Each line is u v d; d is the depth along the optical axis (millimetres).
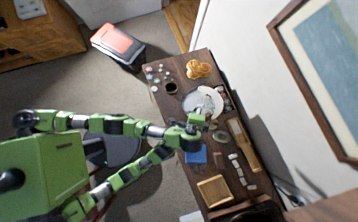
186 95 808
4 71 1767
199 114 610
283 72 540
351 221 275
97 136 1481
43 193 513
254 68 682
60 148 637
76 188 661
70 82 1826
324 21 359
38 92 1808
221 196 894
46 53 1652
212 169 923
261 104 736
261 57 614
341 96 387
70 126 615
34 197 511
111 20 1863
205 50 1035
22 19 1252
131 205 1629
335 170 496
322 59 395
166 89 987
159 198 1639
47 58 1737
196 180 914
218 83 1002
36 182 518
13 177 490
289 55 472
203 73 968
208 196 894
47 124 596
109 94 1805
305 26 403
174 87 992
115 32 1372
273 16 492
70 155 683
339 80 377
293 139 623
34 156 530
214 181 906
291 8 408
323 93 426
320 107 450
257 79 692
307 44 416
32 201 509
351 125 391
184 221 1531
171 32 1921
